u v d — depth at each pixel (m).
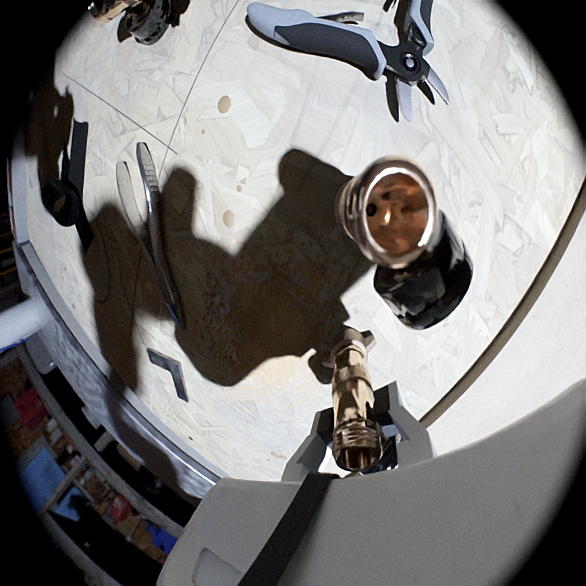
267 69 0.100
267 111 0.111
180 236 0.154
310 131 0.112
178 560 0.058
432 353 0.149
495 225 0.104
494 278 0.116
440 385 0.158
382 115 0.100
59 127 0.130
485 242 0.110
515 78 0.062
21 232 0.202
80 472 1.223
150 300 0.187
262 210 0.136
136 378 0.254
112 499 1.413
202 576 0.053
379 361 0.160
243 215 0.139
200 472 0.327
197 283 0.167
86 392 0.368
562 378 0.113
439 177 0.105
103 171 0.144
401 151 0.105
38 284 0.285
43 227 0.199
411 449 0.057
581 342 0.094
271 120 0.113
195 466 0.329
